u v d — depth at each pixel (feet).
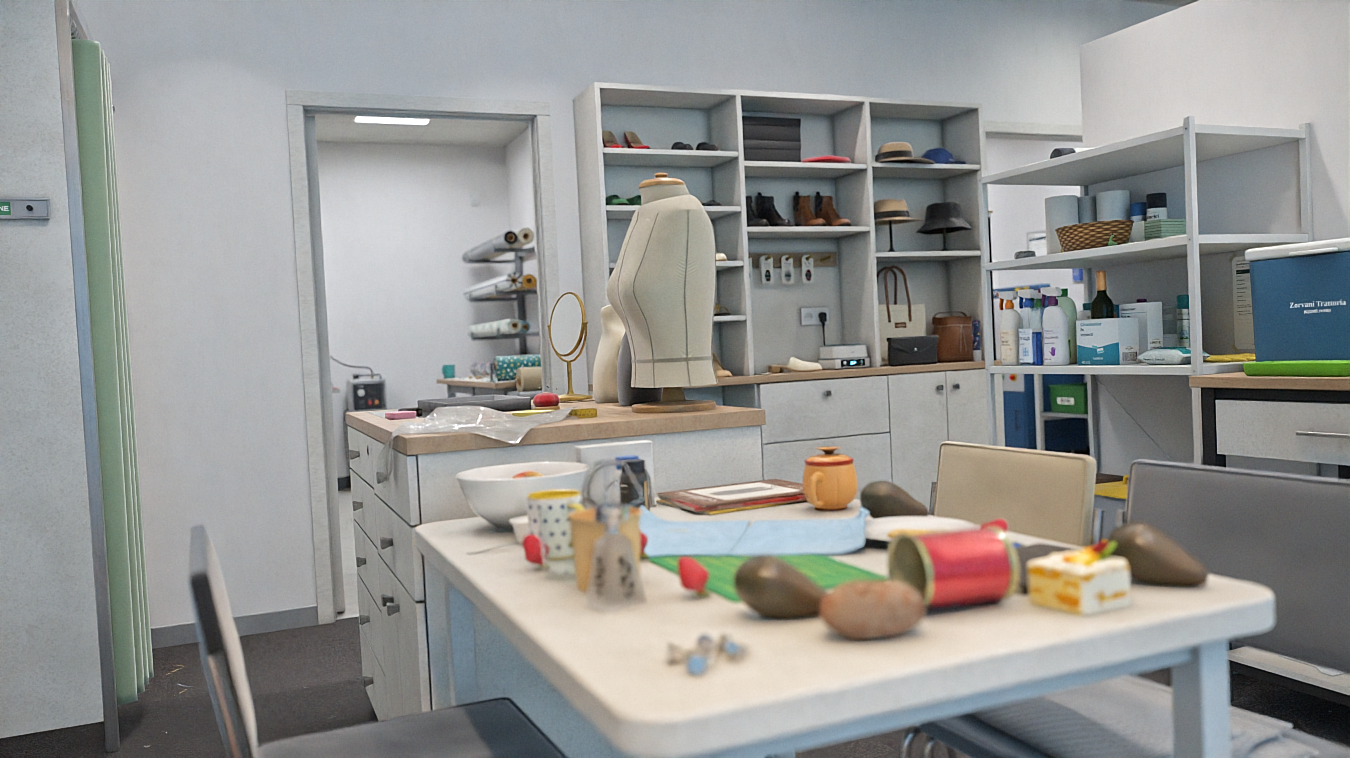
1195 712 3.936
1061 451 26.036
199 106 13.136
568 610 4.122
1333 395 8.094
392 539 7.562
